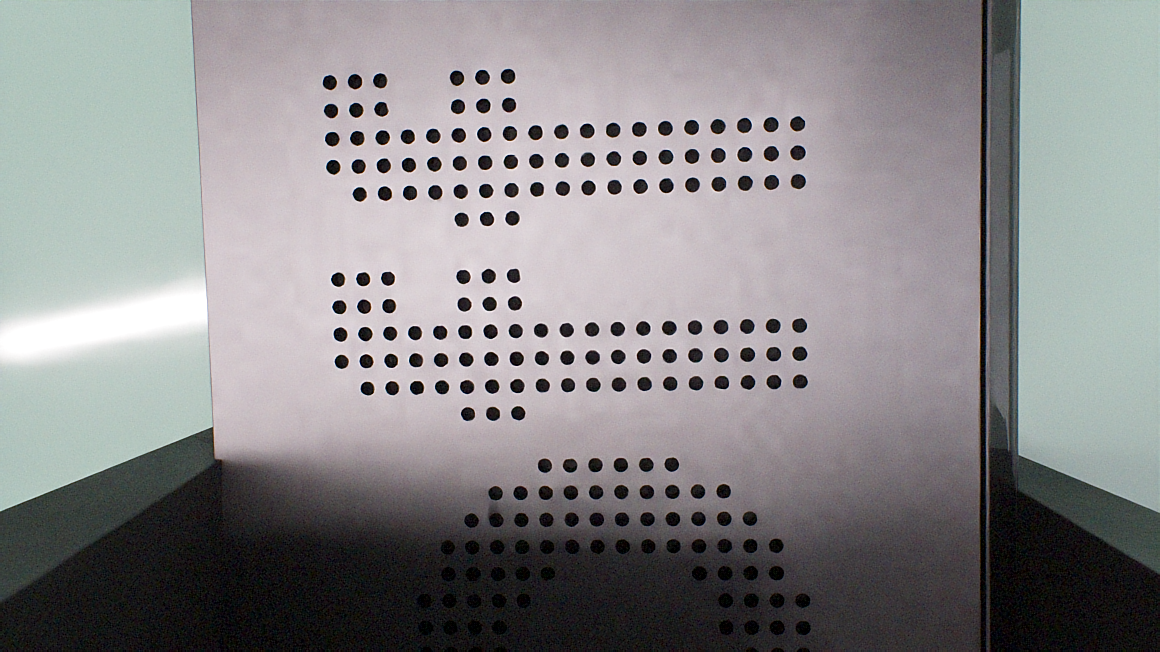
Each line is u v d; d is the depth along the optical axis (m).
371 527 0.095
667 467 0.094
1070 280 0.118
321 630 0.096
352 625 0.096
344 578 0.095
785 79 0.090
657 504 0.093
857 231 0.090
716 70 0.090
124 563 0.075
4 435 0.128
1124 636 0.074
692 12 0.090
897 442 0.091
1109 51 0.116
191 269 0.125
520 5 0.091
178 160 0.124
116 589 0.074
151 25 0.123
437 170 0.094
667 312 0.092
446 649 0.096
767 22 0.089
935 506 0.091
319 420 0.094
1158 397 0.119
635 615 0.094
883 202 0.090
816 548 0.092
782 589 0.093
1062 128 0.117
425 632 0.096
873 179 0.090
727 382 0.093
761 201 0.090
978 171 0.089
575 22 0.090
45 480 0.128
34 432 0.128
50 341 0.127
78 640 0.069
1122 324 0.118
